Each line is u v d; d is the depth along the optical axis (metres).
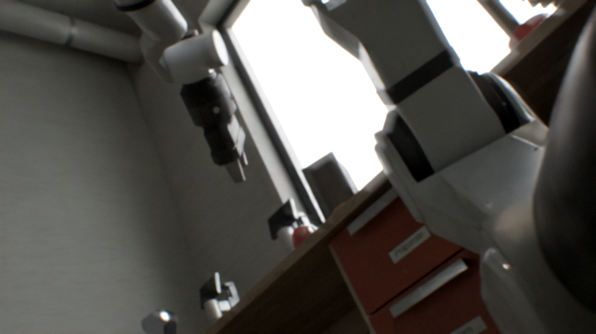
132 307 2.326
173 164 2.926
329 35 0.797
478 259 1.023
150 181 2.886
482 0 1.831
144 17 0.813
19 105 2.661
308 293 1.575
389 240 1.171
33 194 2.383
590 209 0.219
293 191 2.383
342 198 1.421
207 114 0.978
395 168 0.711
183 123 2.888
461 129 0.685
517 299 0.323
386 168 0.732
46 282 2.157
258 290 1.418
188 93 0.965
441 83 0.701
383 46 0.710
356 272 1.229
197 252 2.698
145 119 3.188
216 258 2.582
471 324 1.021
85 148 2.749
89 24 3.024
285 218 1.826
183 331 2.409
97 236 2.450
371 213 1.170
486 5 1.819
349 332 1.931
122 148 2.916
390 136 0.724
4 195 2.291
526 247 0.331
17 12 2.733
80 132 2.799
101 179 2.682
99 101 3.044
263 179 2.384
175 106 2.960
